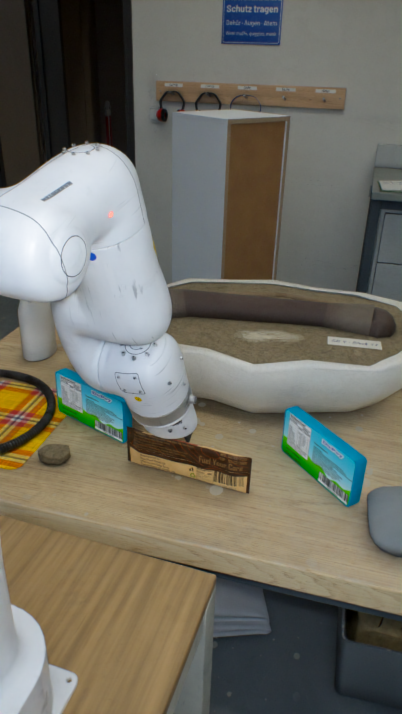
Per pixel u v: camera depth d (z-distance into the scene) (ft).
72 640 1.927
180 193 8.270
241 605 4.148
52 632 1.952
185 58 9.916
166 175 10.895
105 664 1.854
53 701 1.725
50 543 2.306
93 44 17.104
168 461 2.674
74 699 1.751
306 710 3.641
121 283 1.681
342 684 3.667
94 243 1.569
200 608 2.052
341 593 2.240
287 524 2.452
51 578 2.152
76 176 1.413
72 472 2.719
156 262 1.765
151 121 10.505
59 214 1.332
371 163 9.848
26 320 3.543
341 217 10.370
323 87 9.488
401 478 2.743
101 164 1.468
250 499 2.585
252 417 3.177
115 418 2.891
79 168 1.431
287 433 2.837
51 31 15.239
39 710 1.587
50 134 16.480
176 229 8.577
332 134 9.815
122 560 2.238
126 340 1.847
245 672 3.856
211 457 2.580
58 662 1.856
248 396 2.888
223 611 4.073
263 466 2.797
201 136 7.604
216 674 3.838
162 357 1.995
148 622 1.996
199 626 2.037
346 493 2.536
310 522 2.466
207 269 8.276
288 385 2.864
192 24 9.657
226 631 4.065
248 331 3.182
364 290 8.564
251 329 3.207
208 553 2.340
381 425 3.140
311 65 9.449
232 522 2.454
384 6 8.836
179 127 7.892
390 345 3.061
